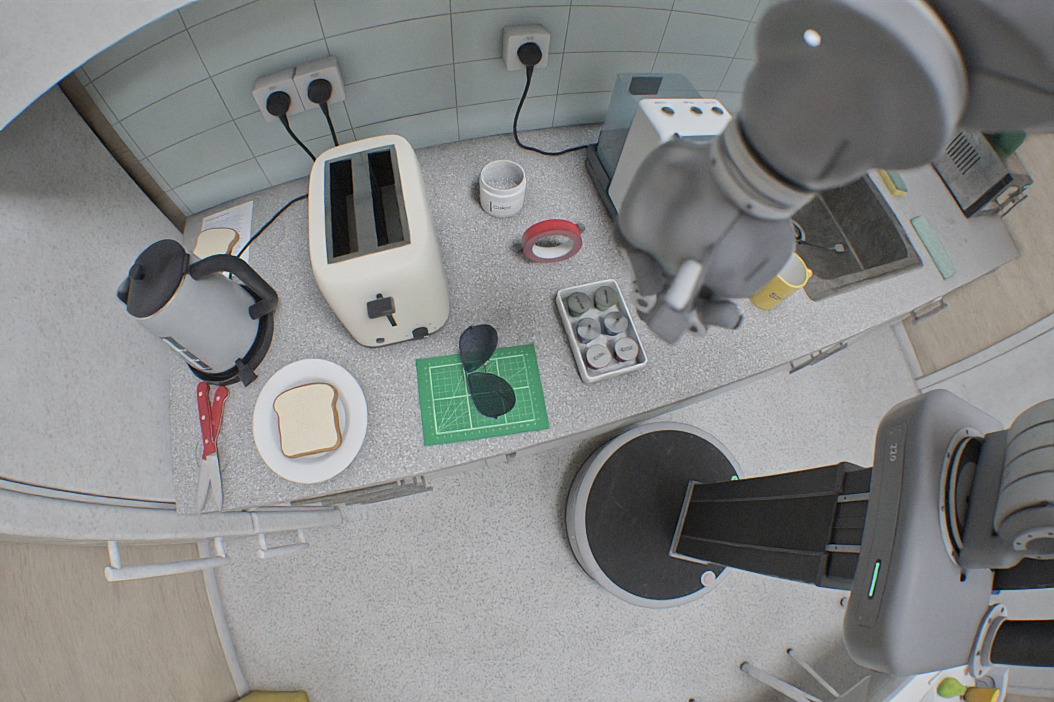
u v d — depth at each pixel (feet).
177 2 0.554
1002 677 1.199
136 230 1.786
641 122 1.758
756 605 4.146
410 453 1.867
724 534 2.889
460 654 3.854
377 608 3.989
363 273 1.503
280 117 1.787
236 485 1.727
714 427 5.020
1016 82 0.174
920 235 2.713
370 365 2.012
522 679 3.771
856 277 2.433
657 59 2.290
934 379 5.002
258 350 1.925
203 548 3.875
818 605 4.105
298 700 3.196
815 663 3.759
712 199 0.657
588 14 1.901
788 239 0.693
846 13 0.258
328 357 2.012
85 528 1.003
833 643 3.859
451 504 4.518
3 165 0.710
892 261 2.803
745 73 2.486
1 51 0.288
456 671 3.767
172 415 1.817
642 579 3.537
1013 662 0.384
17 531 0.633
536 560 4.333
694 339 2.169
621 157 2.057
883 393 5.333
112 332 1.507
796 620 4.039
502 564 4.296
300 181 2.435
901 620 0.665
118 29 0.514
